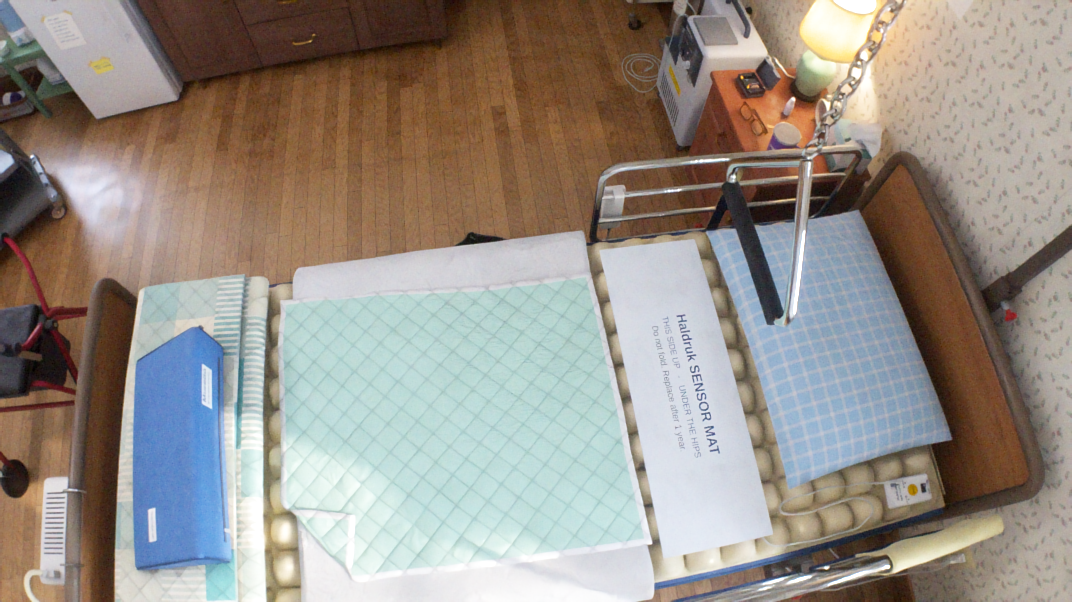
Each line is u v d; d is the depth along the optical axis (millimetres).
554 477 1314
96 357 1326
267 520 1300
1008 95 1163
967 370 1295
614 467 1324
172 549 1061
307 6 2358
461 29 2851
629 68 2749
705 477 1318
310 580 1201
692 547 1251
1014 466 1144
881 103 1659
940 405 1308
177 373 1205
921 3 1383
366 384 1397
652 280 1527
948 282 1337
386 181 2447
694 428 1366
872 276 1408
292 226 2350
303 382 1392
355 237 2331
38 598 1677
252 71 2735
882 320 1353
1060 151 1045
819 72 1740
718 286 1587
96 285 1371
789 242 1447
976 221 1347
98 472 1253
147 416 1224
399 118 2594
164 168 2480
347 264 1529
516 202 2410
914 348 1344
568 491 1301
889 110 1628
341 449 1329
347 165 2481
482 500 1289
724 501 1294
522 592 1198
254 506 1228
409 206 2395
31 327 1522
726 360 1438
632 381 1413
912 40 1457
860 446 1250
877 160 1735
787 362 1318
